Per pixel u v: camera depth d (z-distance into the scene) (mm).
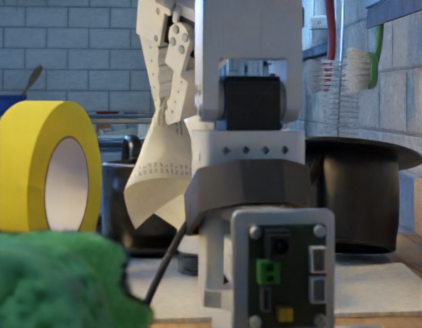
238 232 428
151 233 911
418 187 1070
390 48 1296
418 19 1156
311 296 420
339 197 845
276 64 539
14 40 3764
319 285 424
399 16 964
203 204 492
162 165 725
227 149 507
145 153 728
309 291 424
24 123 755
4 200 730
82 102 3788
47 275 231
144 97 3821
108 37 3813
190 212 517
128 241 913
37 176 743
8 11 3766
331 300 435
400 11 962
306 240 426
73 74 3788
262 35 517
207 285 511
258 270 416
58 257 238
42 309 231
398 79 1251
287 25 522
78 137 814
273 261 416
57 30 3788
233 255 428
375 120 1383
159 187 756
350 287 757
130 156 992
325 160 859
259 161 497
